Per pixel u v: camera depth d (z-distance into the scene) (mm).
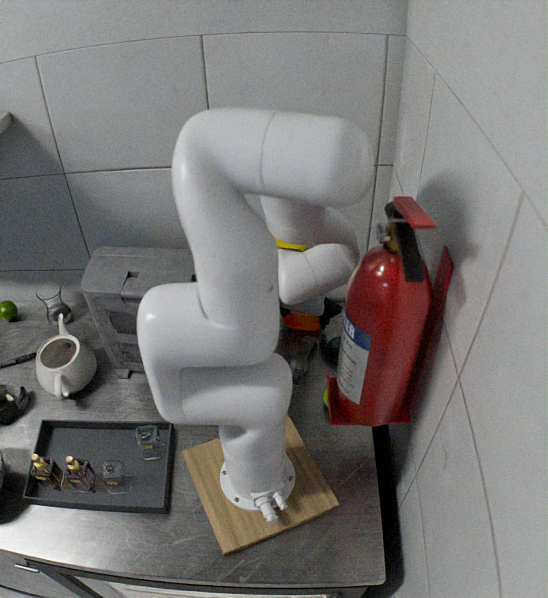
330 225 680
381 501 969
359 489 800
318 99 811
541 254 346
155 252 907
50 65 763
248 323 503
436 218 630
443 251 591
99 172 916
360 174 472
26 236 1024
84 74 778
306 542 735
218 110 464
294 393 953
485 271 464
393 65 762
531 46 323
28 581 1084
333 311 986
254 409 583
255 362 547
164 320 514
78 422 877
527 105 348
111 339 932
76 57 756
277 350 1033
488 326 456
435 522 588
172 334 513
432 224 447
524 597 307
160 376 549
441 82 571
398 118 828
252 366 591
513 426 387
